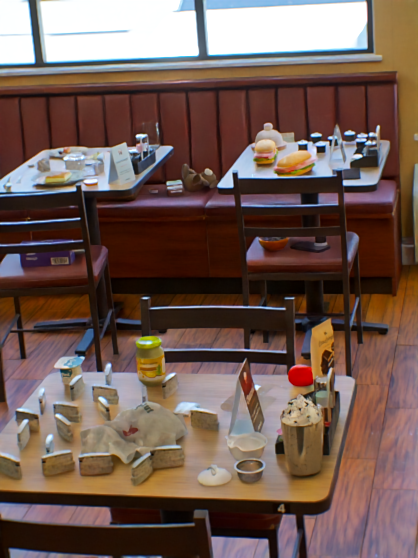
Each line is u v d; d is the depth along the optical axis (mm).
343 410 2723
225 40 9051
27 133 6118
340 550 3565
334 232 4534
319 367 2750
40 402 2807
